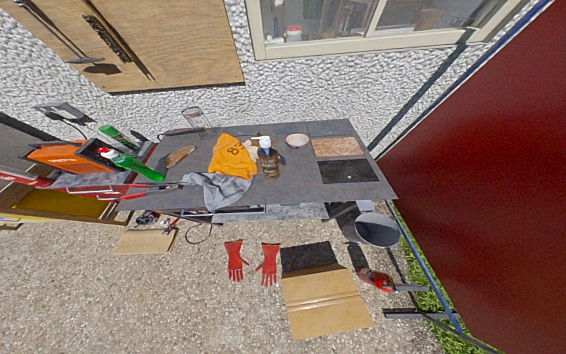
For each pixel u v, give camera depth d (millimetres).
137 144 931
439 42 580
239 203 522
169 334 905
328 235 1193
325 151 643
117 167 822
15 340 933
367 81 691
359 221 1195
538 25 418
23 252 1266
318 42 579
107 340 907
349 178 549
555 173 412
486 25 537
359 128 982
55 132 932
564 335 421
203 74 626
